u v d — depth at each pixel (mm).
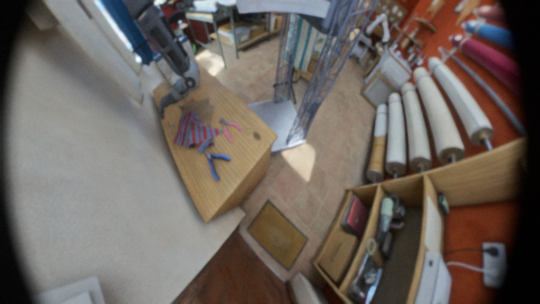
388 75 1110
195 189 348
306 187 1098
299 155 1226
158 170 283
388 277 328
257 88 1596
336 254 650
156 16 136
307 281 719
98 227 56
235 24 2051
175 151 397
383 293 292
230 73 1741
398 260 334
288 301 533
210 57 1987
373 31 2204
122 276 54
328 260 676
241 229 946
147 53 513
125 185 138
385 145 943
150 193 200
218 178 354
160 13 147
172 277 119
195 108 471
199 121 429
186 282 134
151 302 64
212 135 419
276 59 1923
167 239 168
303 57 995
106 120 141
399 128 750
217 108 476
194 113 436
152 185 222
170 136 423
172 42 199
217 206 333
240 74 1726
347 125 1405
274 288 588
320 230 936
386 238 469
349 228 797
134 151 211
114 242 68
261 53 2002
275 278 713
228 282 367
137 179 179
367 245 473
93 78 115
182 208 290
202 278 259
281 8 224
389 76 1104
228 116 460
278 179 1128
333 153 1240
